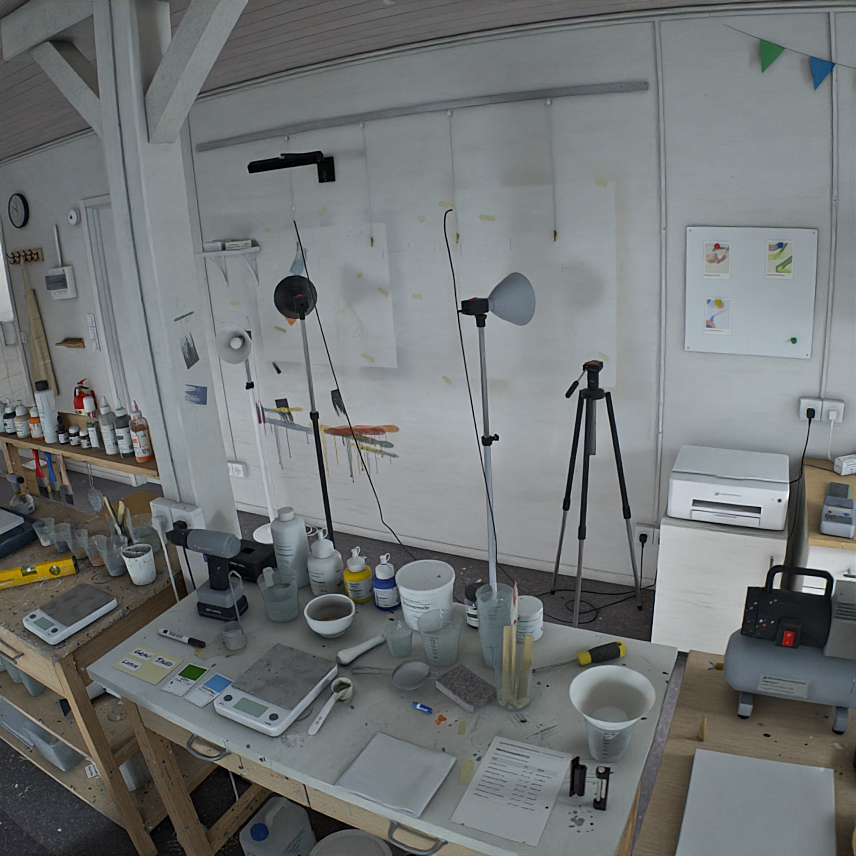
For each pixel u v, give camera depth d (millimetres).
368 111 2957
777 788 950
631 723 1027
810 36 2060
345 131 3043
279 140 3222
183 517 1703
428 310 3146
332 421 3625
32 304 4584
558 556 2984
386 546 3657
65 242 4262
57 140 3982
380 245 3152
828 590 1052
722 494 2308
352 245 3223
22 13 1505
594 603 3000
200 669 1397
